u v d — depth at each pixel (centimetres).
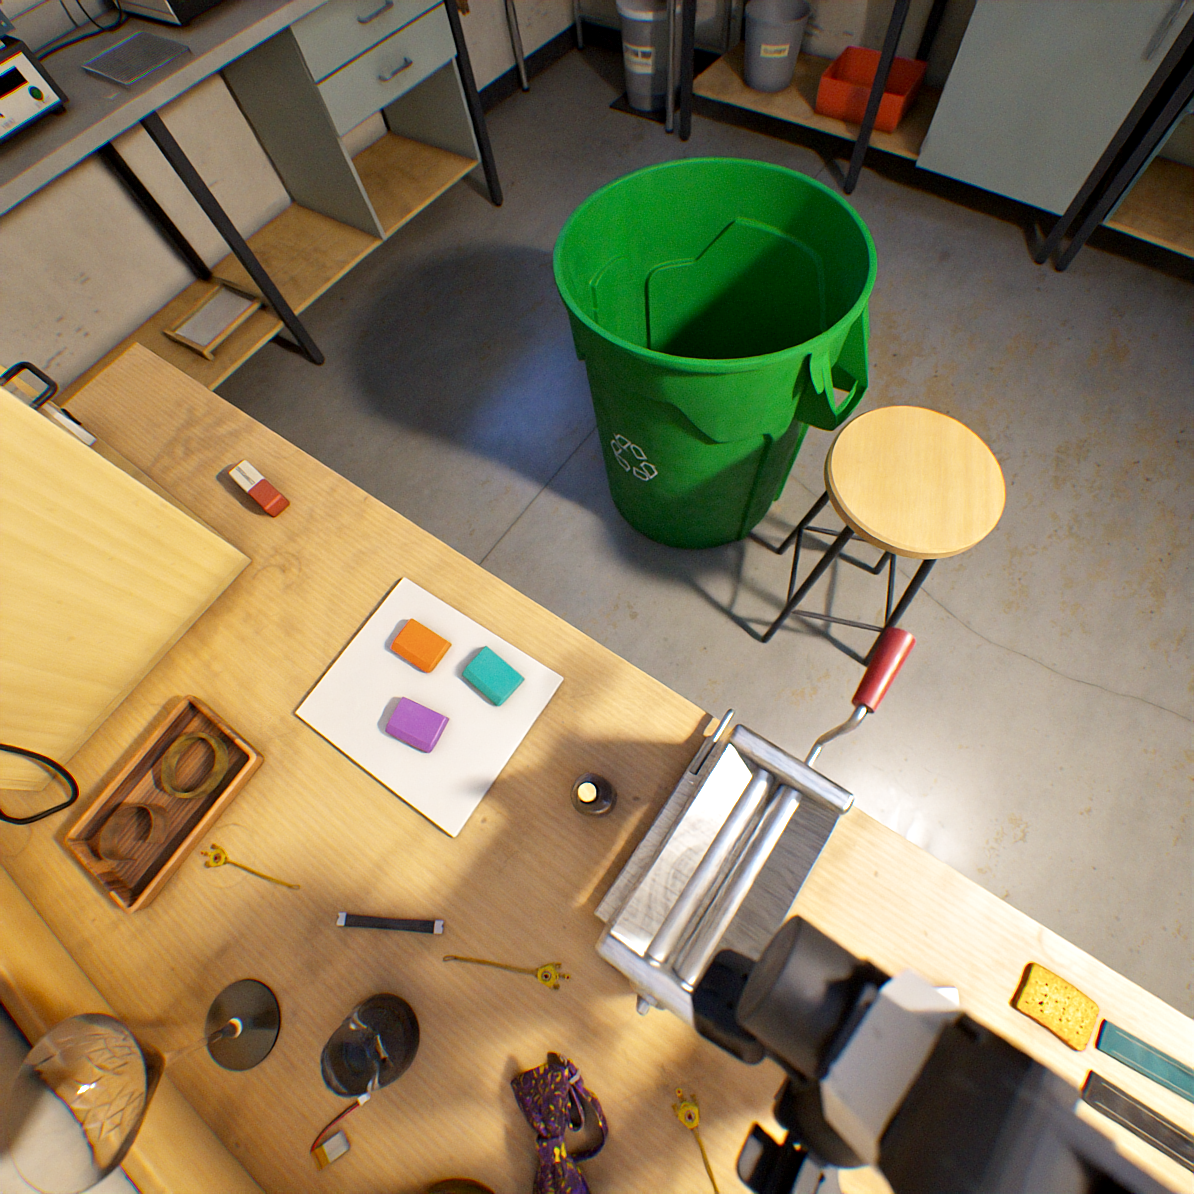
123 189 171.1
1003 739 140.8
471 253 225.1
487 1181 45.2
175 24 136.9
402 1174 45.7
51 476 46.8
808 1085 28.9
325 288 195.4
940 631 152.7
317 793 58.7
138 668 63.7
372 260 228.2
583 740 59.2
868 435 101.1
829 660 151.8
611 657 62.4
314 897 54.8
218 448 77.8
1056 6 147.8
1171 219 182.5
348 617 66.3
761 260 130.1
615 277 130.2
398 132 227.6
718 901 42.5
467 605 65.9
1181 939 120.8
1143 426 173.8
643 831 55.4
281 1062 49.4
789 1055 25.0
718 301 145.0
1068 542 160.2
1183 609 150.2
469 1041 49.3
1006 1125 17.2
